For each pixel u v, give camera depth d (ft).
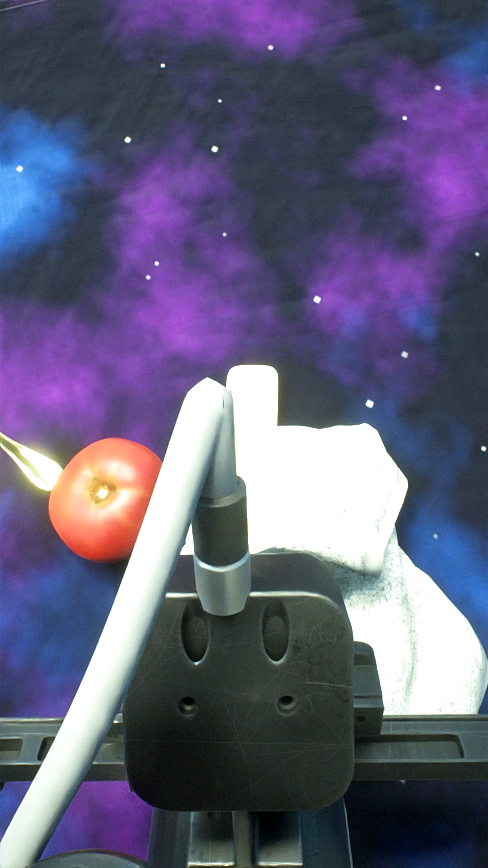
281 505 0.904
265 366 1.253
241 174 1.404
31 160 1.440
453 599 1.125
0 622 1.148
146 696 0.417
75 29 1.547
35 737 0.675
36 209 1.401
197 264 1.343
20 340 1.310
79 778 0.348
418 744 0.668
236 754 0.420
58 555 1.178
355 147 1.411
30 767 0.654
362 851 1.020
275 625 0.416
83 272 1.350
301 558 0.474
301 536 0.858
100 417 1.253
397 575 1.046
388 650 0.988
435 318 1.283
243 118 1.447
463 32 1.490
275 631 0.416
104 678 0.333
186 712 0.421
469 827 1.023
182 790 0.424
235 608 0.404
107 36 1.536
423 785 1.043
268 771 0.421
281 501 0.913
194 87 1.479
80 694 0.340
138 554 0.332
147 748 0.421
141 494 1.025
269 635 0.417
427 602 1.073
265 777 0.421
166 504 0.328
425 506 1.174
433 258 1.322
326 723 0.416
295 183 1.391
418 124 1.421
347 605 1.047
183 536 0.336
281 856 0.498
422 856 1.014
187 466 0.328
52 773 0.345
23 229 1.388
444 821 1.027
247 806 0.424
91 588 1.158
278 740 0.418
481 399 1.229
